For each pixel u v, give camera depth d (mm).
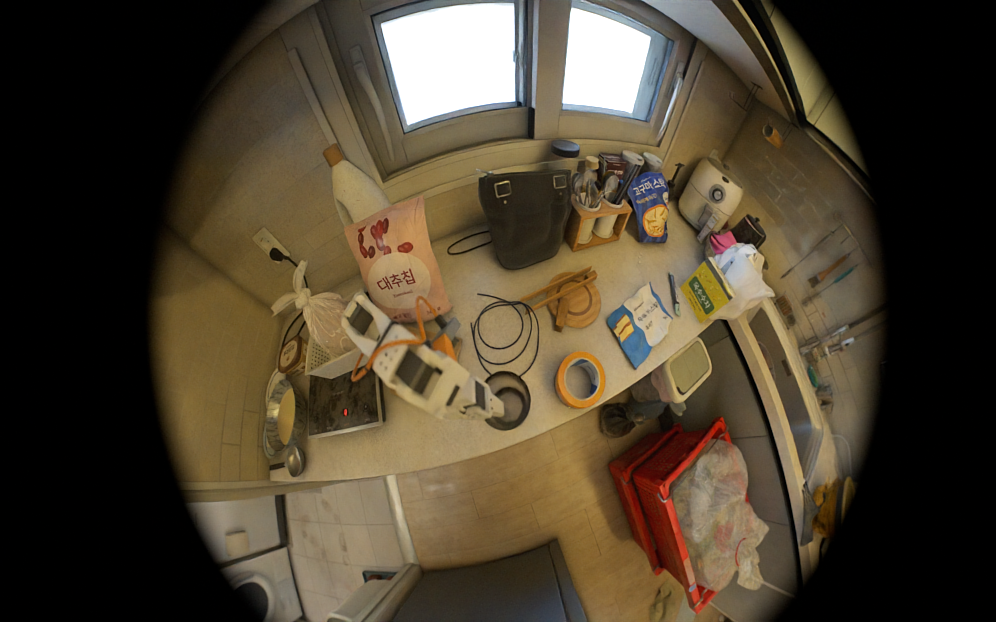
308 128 202
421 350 179
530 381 436
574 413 403
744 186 564
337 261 495
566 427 1146
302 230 353
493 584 559
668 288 542
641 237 598
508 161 499
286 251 354
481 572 661
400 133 368
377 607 336
